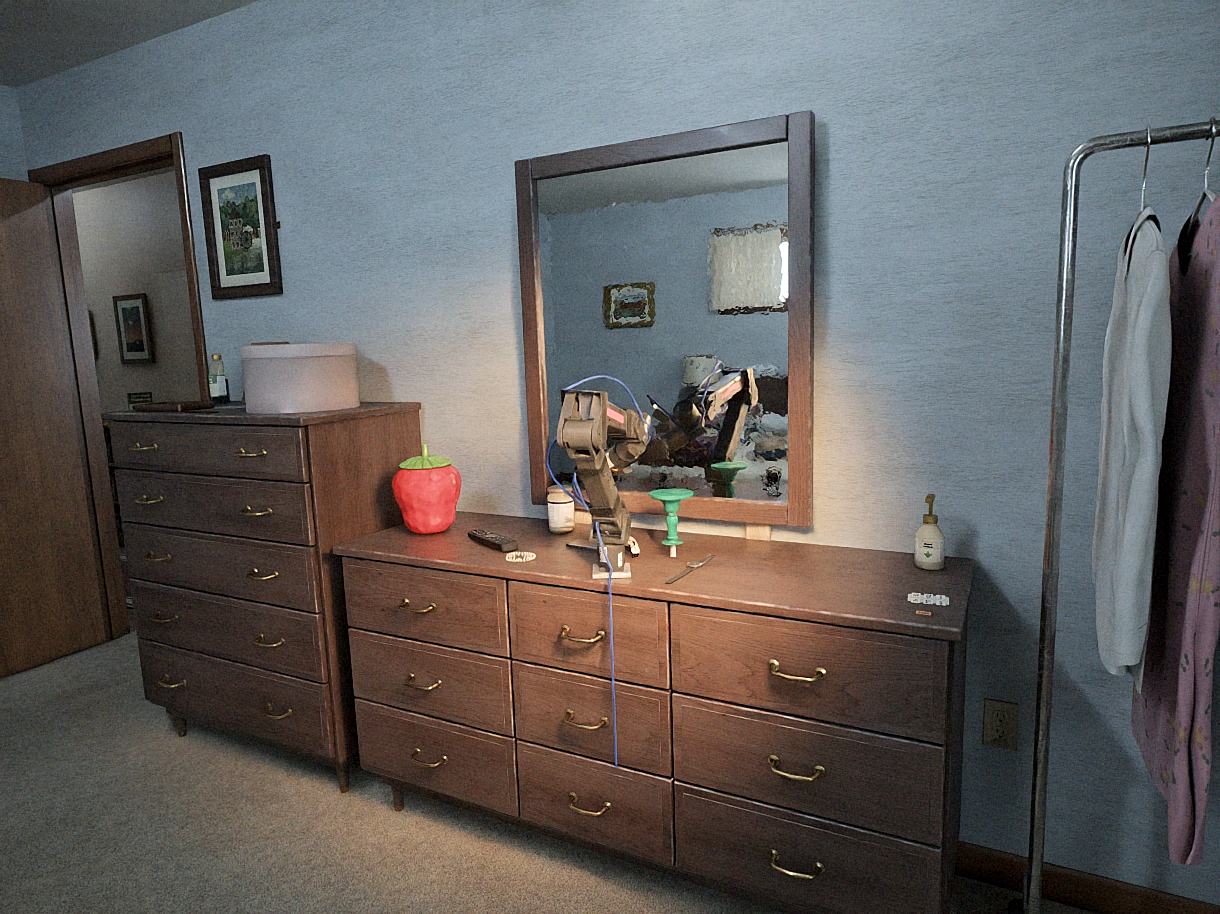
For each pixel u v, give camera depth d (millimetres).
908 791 1397
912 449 1753
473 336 2290
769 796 1532
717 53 1829
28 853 2040
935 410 1718
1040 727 1397
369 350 2495
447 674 1897
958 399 1693
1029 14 1529
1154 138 1195
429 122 2252
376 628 1994
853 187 1730
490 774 1878
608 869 1896
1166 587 1372
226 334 2817
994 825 1790
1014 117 1566
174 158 2794
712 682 1553
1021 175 1575
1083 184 1528
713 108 1853
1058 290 1289
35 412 3221
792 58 1751
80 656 3379
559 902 1793
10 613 3169
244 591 2230
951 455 1716
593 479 1572
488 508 2359
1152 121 1462
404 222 2350
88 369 3436
